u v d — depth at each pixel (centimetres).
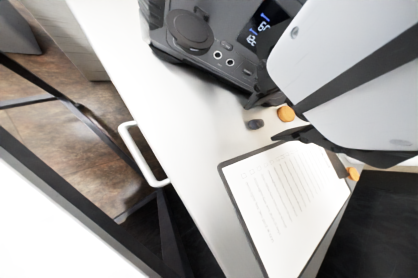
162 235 29.8
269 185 16.9
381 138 5.5
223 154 15.3
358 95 5.0
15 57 70.7
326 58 5.1
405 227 23.2
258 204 15.3
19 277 9.5
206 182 13.4
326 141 9.5
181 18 8.2
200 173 13.3
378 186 34.3
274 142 20.6
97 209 15.3
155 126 12.5
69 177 68.1
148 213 63.5
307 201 19.8
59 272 10.4
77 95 79.1
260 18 8.9
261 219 14.9
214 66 13.9
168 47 12.5
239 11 8.7
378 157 7.4
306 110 7.7
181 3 8.8
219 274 25.4
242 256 13.1
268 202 16.1
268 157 18.3
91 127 62.6
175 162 12.4
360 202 31.3
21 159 12.4
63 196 12.8
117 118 86.0
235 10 8.7
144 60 13.8
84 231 11.7
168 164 12.1
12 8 66.9
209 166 14.0
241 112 18.9
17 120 64.9
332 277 19.8
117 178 77.4
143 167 18.0
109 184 74.9
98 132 63.3
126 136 18.0
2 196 10.1
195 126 14.6
